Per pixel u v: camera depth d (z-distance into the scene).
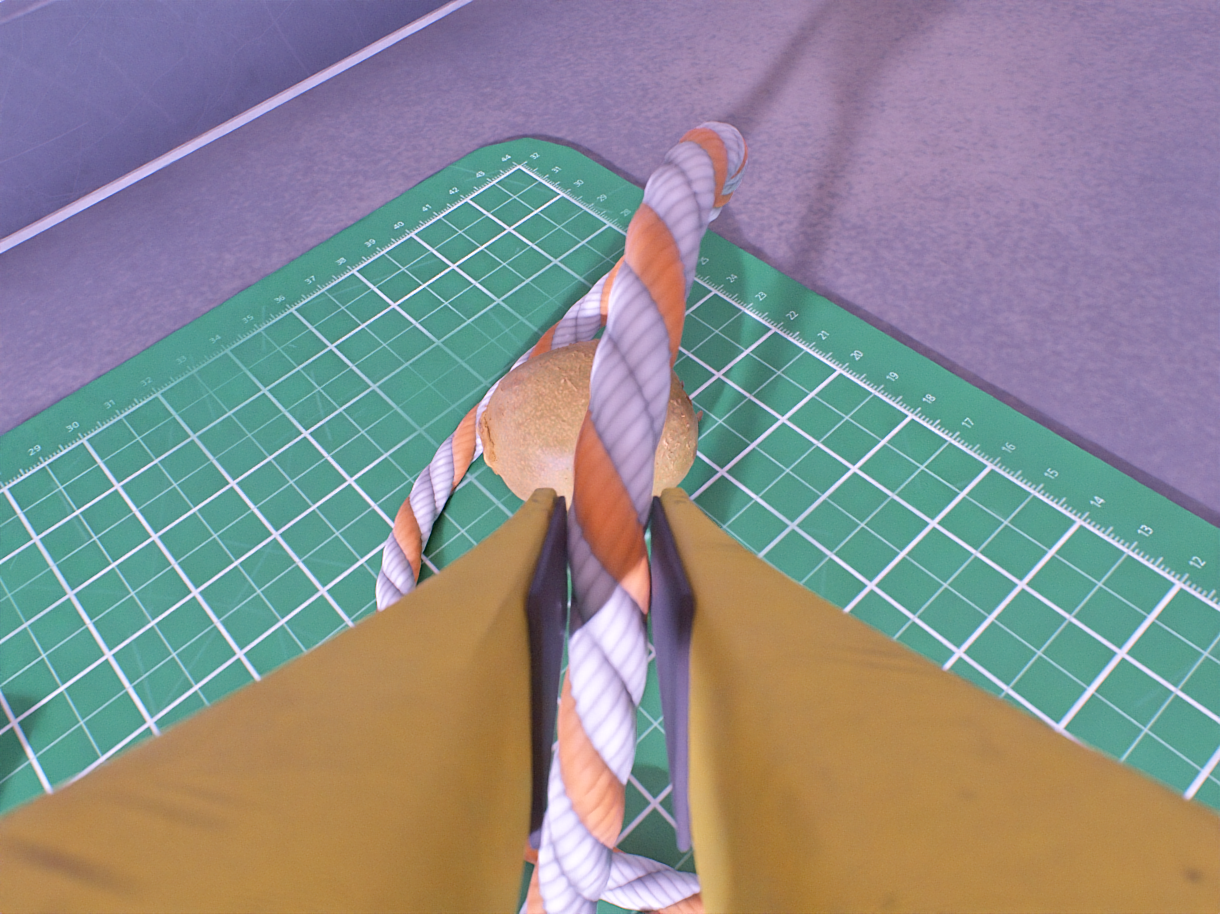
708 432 0.268
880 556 0.239
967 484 0.249
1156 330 0.277
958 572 0.234
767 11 0.404
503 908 0.055
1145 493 0.241
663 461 0.230
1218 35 0.359
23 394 0.311
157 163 0.380
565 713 0.116
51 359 0.320
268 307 0.320
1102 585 0.228
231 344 0.311
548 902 0.126
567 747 0.115
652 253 0.120
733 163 0.147
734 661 0.057
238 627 0.246
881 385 0.272
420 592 0.068
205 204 0.364
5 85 0.332
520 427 0.226
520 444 0.226
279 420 0.288
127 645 0.246
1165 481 0.246
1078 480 0.246
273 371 0.301
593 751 0.114
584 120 0.371
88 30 0.340
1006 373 0.273
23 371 0.318
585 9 0.422
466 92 0.392
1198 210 0.305
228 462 0.280
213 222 0.357
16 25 0.324
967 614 0.227
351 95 0.400
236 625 0.247
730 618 0.063
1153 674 0.214
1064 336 0.279
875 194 0.326
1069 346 0.277
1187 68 0.349
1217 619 0.220
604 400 0.112
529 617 0.073
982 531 0.240
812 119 0.356
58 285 0.344
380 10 0.412
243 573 0.256
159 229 0.358
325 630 0.243
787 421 0.267
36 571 0.264
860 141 0.345
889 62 0.372
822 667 0.052
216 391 0.299
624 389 0.112
